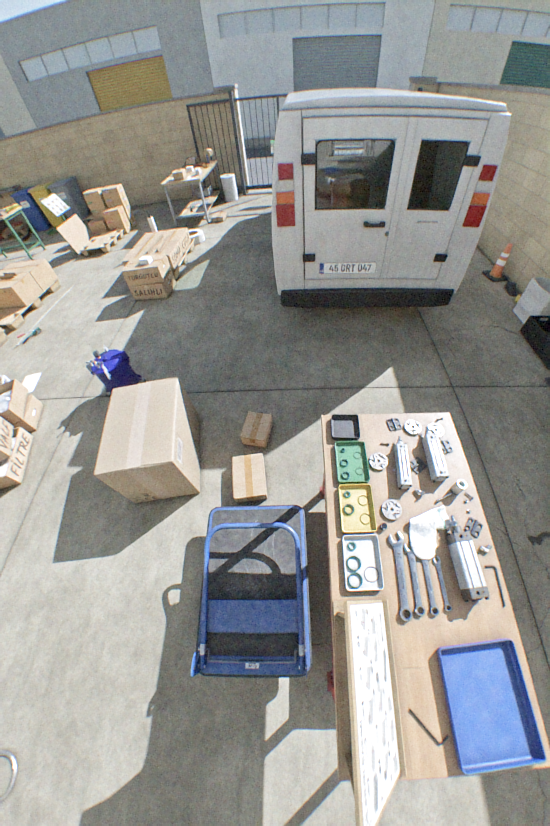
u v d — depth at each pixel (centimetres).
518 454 202.8
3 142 497.0
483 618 79.0
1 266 504.8
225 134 523.4
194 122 503.6
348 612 60.4
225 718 126.9
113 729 123.8
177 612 157.5
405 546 93.3
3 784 107.6
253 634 135.0
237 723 125.6
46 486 209.4
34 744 118.4
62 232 441.1
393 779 54.9
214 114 487.2
